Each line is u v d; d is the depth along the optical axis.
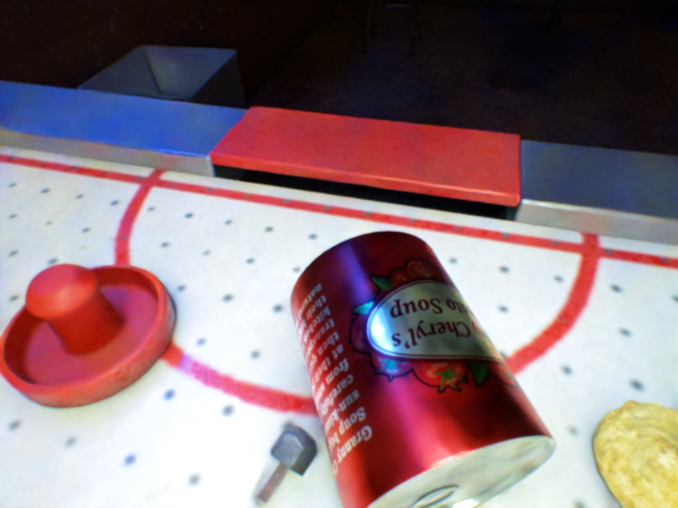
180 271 0.317
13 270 0.323
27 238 0.347
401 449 0.144
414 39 2.525
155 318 0.260
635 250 0.320
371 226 0.347
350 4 3.343
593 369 0.252
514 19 2.988
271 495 0.210
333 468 0.171
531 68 2.409
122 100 0.471
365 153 0.376
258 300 0.296
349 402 0.165
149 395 0.248
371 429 0.153
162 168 0.412
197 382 0.253
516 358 0.259
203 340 0.274
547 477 0.212
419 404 0.150
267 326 0.280
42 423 0.239
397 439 0.146
